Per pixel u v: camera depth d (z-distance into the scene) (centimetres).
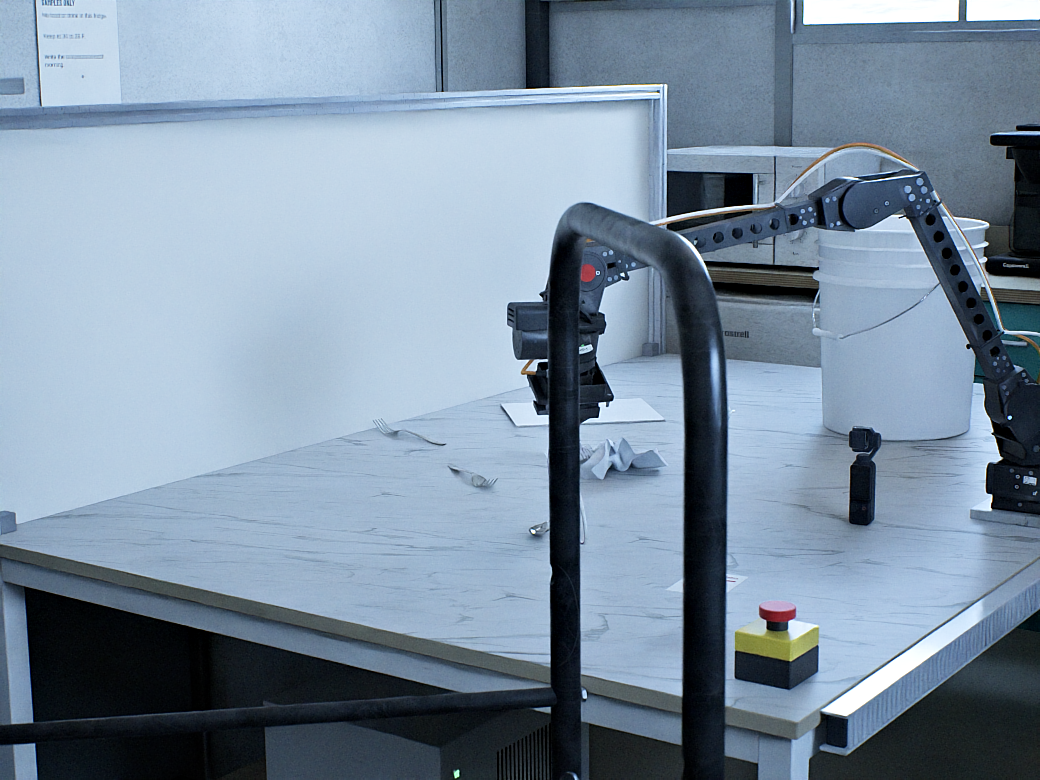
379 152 317.8
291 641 219.3
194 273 283.2
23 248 254.8
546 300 234.9
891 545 241.7
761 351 404.2
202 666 334.6
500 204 349.6
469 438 314.1
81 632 302.1
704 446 114.8
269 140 294.4
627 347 394.1
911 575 227.6
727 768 293.1
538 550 241.6
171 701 321.5
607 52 487.6
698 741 118.6
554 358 161.9
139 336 274.9
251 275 294.0
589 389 237.2
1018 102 424.1
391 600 220.0
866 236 301.5
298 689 259.6
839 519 255.7
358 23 437.6
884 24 442.5
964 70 430.5
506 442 310.4
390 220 322.2
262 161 293.5
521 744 253.3
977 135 431.2
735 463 292.0
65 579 242.9
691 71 473.6
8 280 253.2
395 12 448.9
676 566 233.1
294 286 302.8
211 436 289.9
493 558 238.0
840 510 260.8
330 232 309.1
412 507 265.9
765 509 262.0
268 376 299.7
